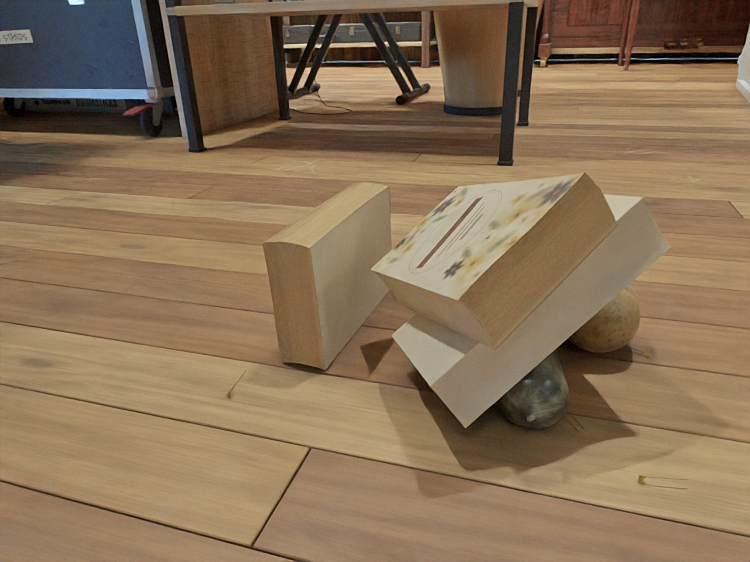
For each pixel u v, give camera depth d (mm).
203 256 697
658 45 3113
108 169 1147
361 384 441
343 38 3500
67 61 1432
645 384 431
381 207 548
